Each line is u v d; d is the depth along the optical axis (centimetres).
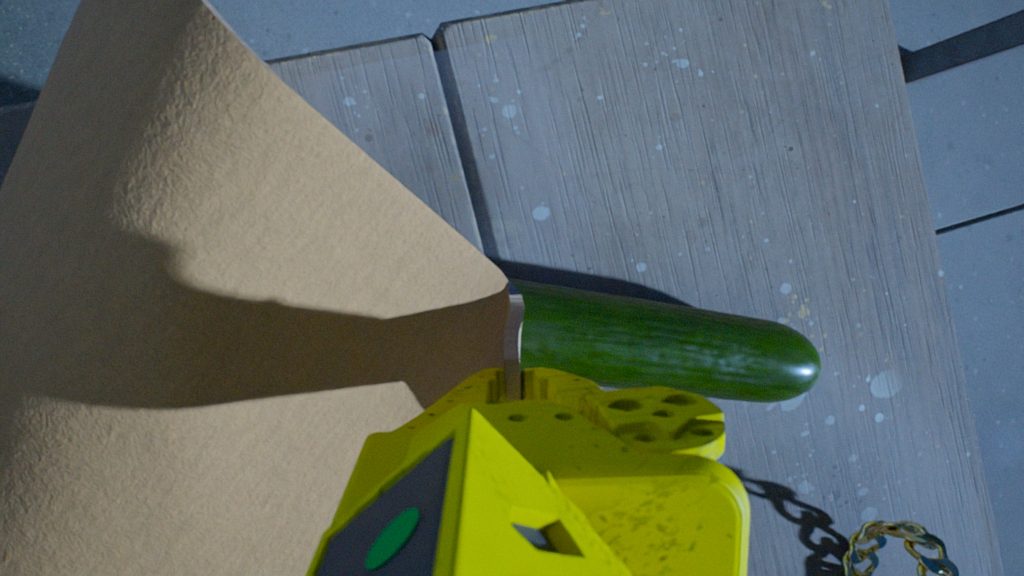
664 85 26.1
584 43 25.3
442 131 24.1
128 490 18.0
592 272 25.5
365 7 107.8
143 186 15.5
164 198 15.6
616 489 10.8
